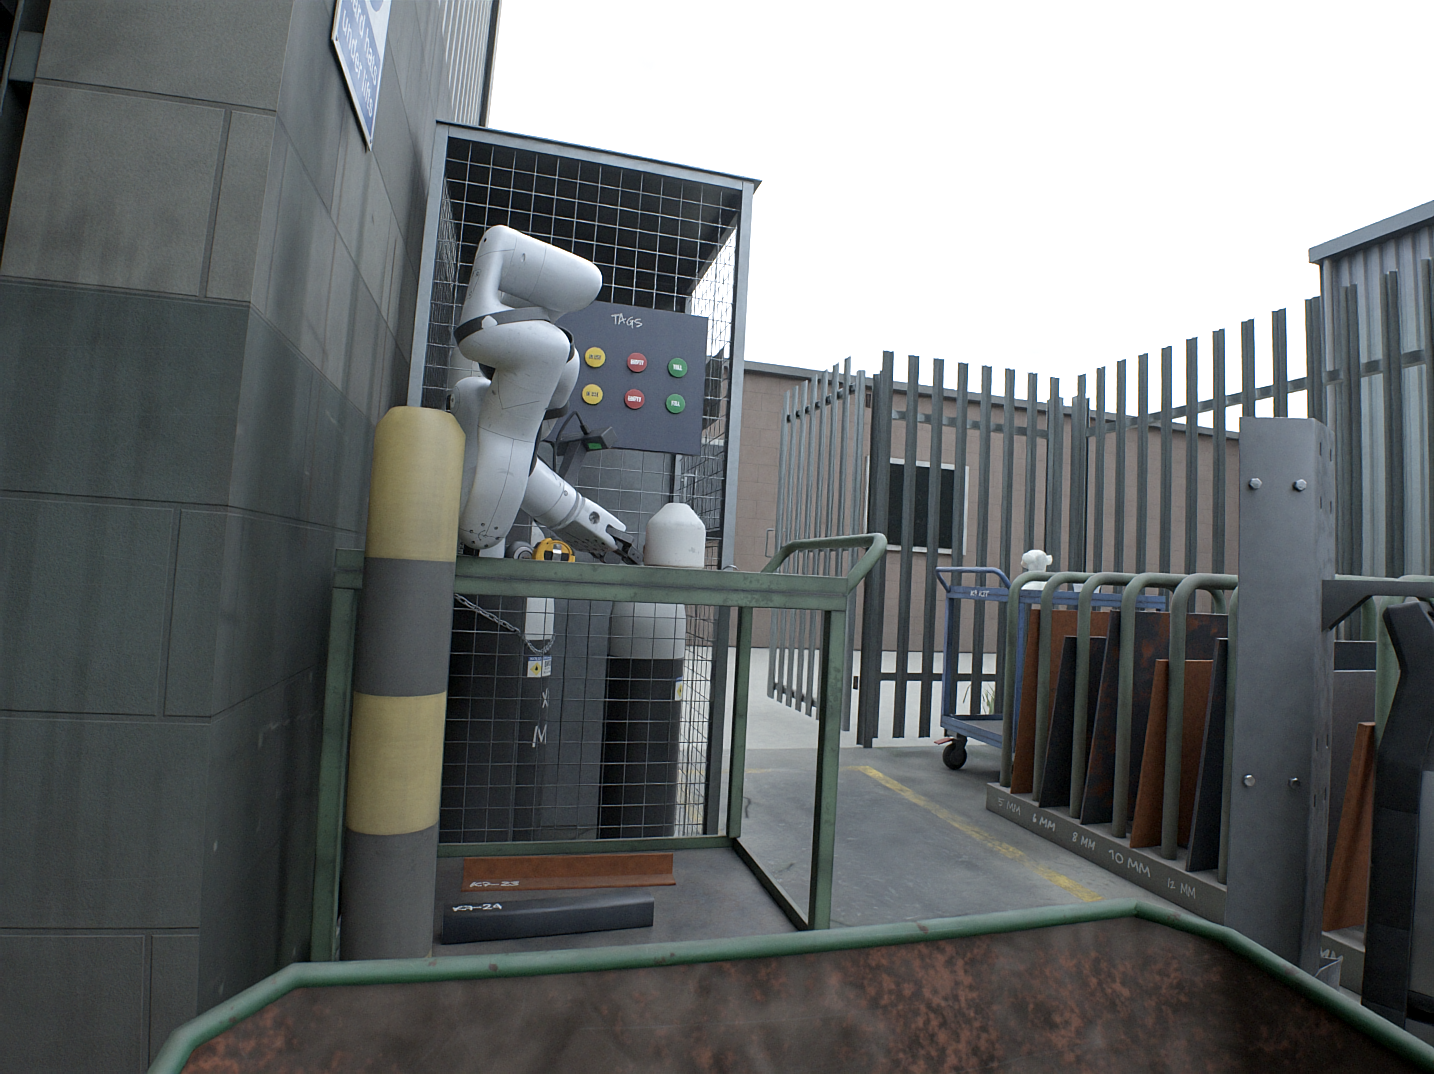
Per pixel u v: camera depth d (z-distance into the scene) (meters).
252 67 0.822
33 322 0.752
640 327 1.855
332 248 1.123
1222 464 3.330
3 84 0.753
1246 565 1.126
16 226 0.750
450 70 2.363
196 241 0.800
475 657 1.769
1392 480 2.617
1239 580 1.127
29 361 0.750
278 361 0.923
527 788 2.221
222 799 0.827
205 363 0.798
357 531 1.474
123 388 0.774
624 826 1.804
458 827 1.740
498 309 0.993
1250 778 1.095
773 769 3.424
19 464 0.743
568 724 2.481
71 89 0.769
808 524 4.588
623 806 1.901
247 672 0.889
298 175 0.930
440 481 0.969
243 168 0.816
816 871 1.269
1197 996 0.467
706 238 2.318
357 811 0.923
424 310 1.722
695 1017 0.411
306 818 1.205
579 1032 0.392
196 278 0.799
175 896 0.764
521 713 2.216
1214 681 2.022
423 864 0.949
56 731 0.741
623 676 1.929
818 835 1.273
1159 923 0.505
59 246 0.762
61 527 0.752
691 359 1.887
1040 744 2.728
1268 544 1.122
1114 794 2.358
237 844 0.879
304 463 1.076
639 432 1.842
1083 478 4.203
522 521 1.855
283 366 0.944
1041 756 2.723
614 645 1.956
